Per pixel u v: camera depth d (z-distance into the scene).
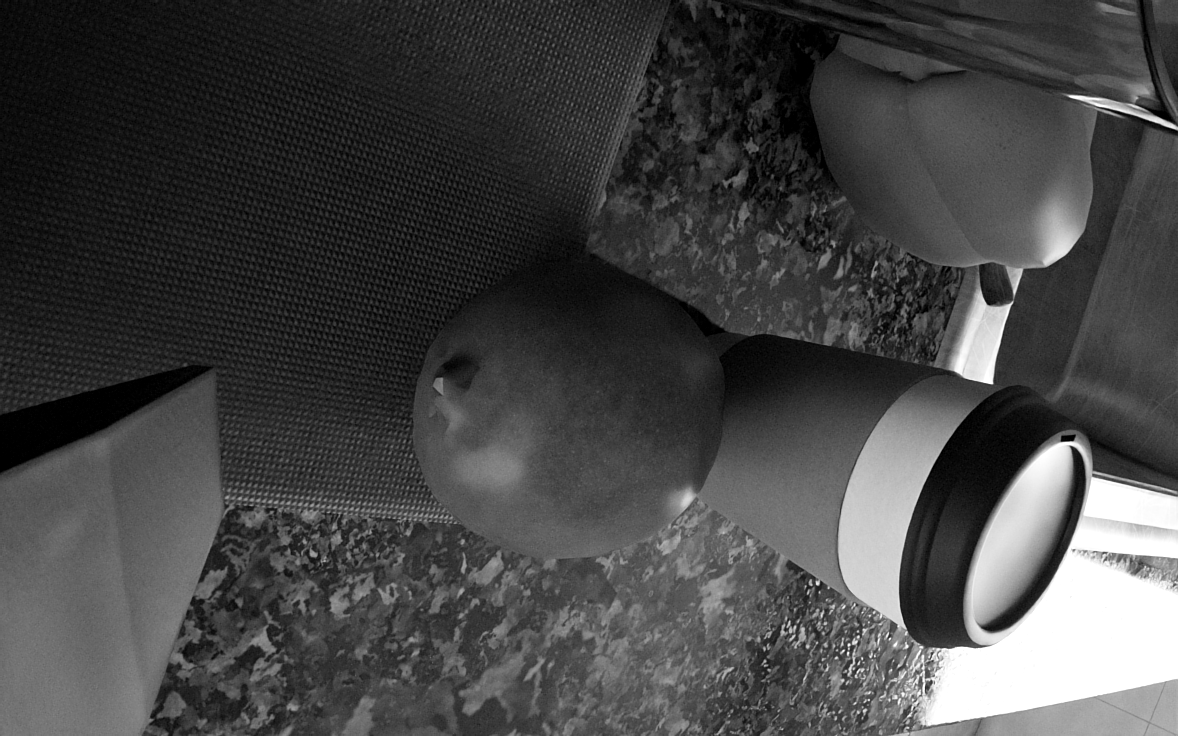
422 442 0.240
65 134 0.184
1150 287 0.900
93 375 0.202
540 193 0.272
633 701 0.364
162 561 0.063
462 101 0.249
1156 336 0.894
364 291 0.245
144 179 0.199
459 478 0.234
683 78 0.298
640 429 0.236
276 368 0.233
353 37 0.223
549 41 0.260
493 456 0.229
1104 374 0.913
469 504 0.236
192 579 0.068
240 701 0.253
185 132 0.202
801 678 0.435
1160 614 0.751
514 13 0.251
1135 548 0.659
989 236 0.320
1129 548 0.652
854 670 0.463
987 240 0.322
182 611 0.066
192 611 0.237
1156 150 0.905
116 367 0.205
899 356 0.417
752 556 0.388
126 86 0.190
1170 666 0.812
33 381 0.192
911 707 0.513
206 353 0.220
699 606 0.374
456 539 0.290
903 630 0.484
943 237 0.327
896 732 0.510
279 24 0.210
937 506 0.263
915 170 0.305
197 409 0.066
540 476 0.231
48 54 0.177
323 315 0.239
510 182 0.265
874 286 0.392
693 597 0.371
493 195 0.263
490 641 0.309
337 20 0.219
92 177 0.191
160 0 0.189
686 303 0.327
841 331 0.386
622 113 0.283
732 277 0.338
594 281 0.243
